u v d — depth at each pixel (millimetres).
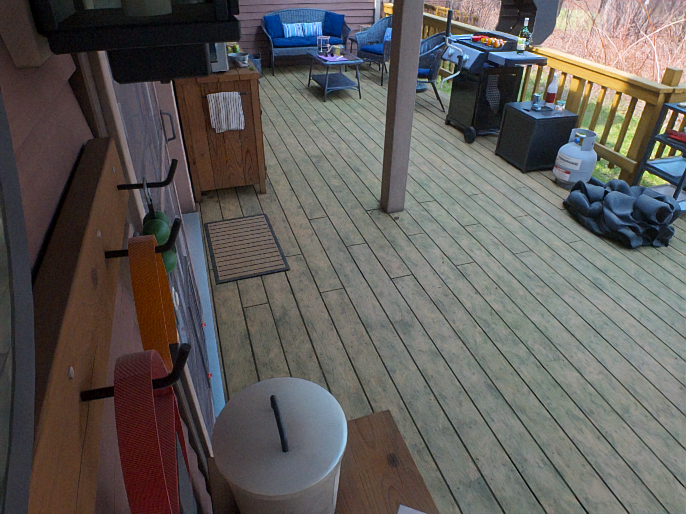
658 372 2112
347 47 7369
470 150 4373
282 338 2273
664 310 2484
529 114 3749
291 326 2345
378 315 2425
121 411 258
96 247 367
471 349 2231
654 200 2902
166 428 356
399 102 2852
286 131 4709
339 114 5197
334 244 2979
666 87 3117
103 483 377
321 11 6864
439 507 1591
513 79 4364
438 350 2229
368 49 6233
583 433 1841
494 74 4268
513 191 3666
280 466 635
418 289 2611
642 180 4749
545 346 2252
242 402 725
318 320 2385
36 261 321
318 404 725
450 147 4424
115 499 389
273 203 3423
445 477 1686
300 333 2304
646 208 2898
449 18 2461
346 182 3736
